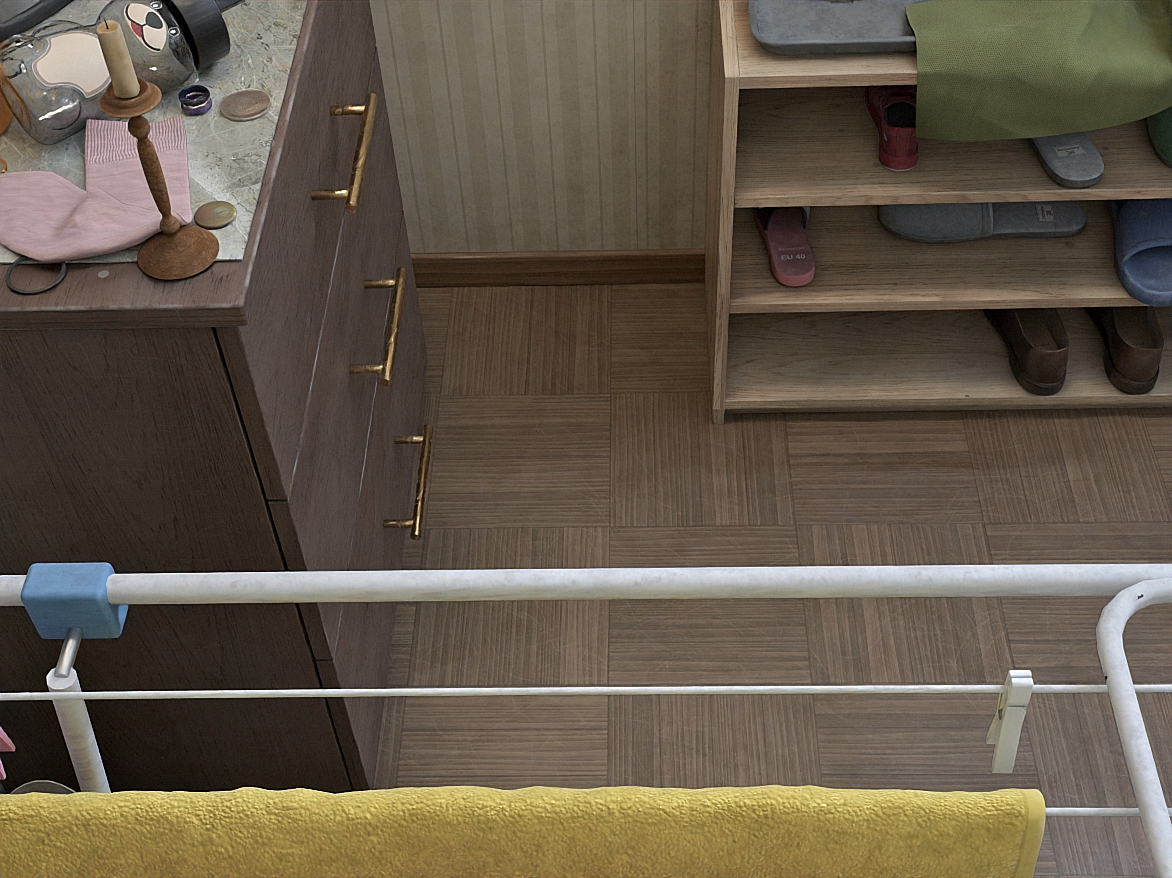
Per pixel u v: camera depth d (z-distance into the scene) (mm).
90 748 826
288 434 1261
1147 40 1669
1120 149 1819
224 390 1159
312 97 1373
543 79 2018
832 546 1920
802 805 679
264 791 696
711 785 1699
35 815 694
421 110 2058
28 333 1117
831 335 2113
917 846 683
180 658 1429
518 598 783
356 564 1549
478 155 2112
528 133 2083
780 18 1722
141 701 1486
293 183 1293
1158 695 1757
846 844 683
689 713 1762
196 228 1120
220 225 1129
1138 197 1779
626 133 2081
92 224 1121
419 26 1962
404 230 1891
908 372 2059
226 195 1158
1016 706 732
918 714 1751
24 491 1251
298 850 692
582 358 2166
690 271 2246
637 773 1712
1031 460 2005
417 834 688
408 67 2008
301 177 1323
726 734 1742
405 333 1888
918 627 1832
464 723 1764
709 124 2040
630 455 2037
